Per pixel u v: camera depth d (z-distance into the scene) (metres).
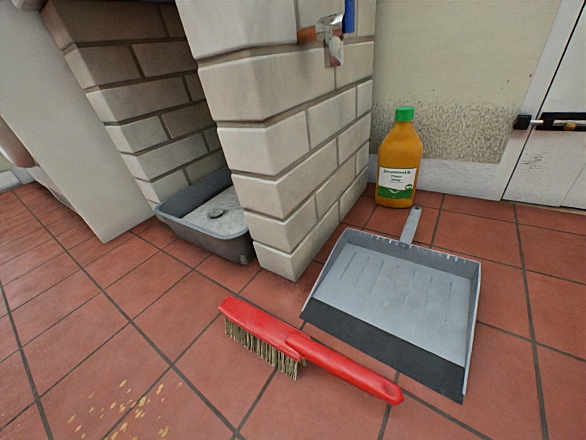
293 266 0.438
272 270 0.489
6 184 1.297
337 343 0.356
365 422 0.275
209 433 0.287
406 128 0.508
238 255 0.506
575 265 0.402
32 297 0.539
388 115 0.618
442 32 0.473
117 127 0.538
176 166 0.667
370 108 0.634
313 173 0.419
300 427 0.280
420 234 0.525
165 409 0.315
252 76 0.257
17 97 0.487
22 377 0.380
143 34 0.529
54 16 0.424
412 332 0.348
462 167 0.588
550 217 0.508
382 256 0.484
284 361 0.345
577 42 0.385
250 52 0.247
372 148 0.693
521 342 0.318
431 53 0.501
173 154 0.652
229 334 0.394
